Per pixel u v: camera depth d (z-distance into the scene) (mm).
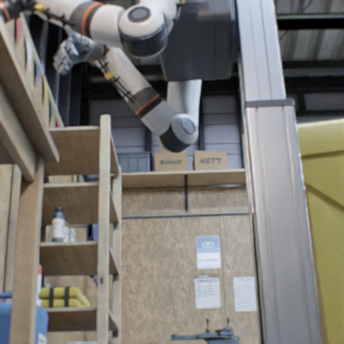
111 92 6226
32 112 1276
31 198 1412
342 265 2094
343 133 2248
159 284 5429
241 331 4801
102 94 6165
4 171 2960
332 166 2222
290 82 6249
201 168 5544
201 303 5352
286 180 1309
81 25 1248
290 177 1315
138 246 5572
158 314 5322
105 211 3009
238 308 5330
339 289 2064
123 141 6113
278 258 1242
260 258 1245
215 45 1518
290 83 6244
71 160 3593
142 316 5317
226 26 1449
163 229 5634
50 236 4008
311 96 6295
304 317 1191
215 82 6258
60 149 3455
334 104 6254
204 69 1615
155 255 5536
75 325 3224
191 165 5998
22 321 1299
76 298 2954
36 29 3999
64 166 3666
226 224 5646
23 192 1419
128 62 1578
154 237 5604
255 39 1478
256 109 1387
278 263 1238
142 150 6070
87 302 3162
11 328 1293
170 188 5796
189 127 1600
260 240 1260
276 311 1204
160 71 6037
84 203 3346
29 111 1272
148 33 1187
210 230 5625
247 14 1506
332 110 6126
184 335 4780
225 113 6234
